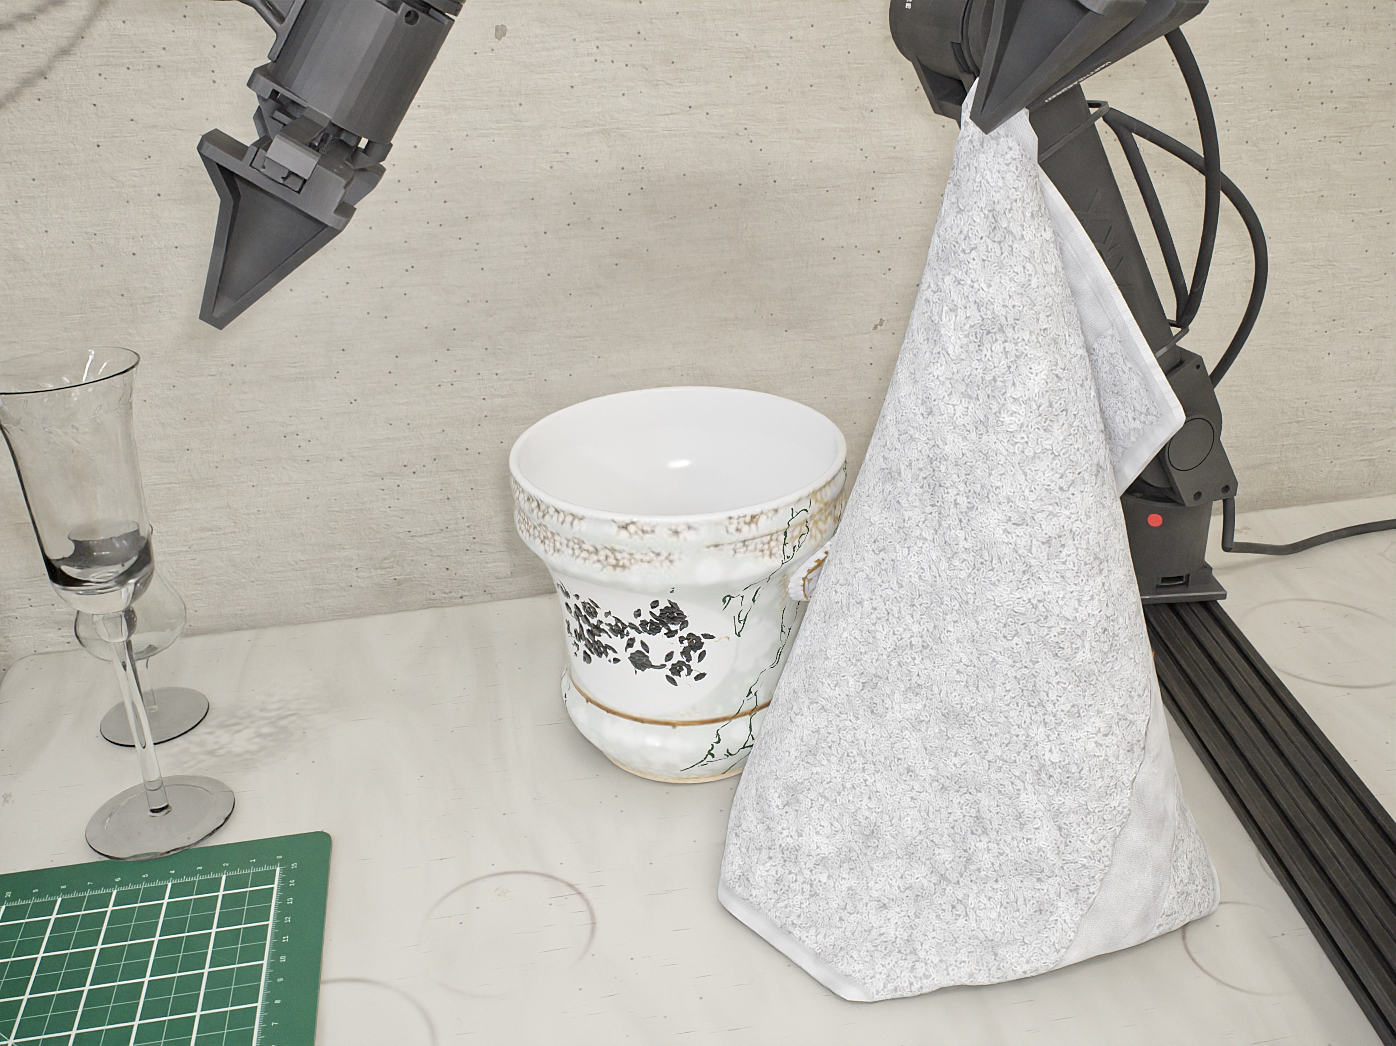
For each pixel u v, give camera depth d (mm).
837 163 920
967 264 528
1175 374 747
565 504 620
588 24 853
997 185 517
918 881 584
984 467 539
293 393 921
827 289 957
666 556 613
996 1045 546
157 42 813
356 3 530
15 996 584
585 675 693
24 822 698
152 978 591
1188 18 481
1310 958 582
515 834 677
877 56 894
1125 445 550
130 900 637
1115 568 545
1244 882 626
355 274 894
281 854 664
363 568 986
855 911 590
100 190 844
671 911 623
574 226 906
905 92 907
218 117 838
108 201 847
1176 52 588
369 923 623
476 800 702
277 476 945
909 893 584
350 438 942
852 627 584
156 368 898
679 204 912
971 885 573
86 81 815
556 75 863
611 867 652
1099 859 556
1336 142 980
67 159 832
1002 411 531
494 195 888
